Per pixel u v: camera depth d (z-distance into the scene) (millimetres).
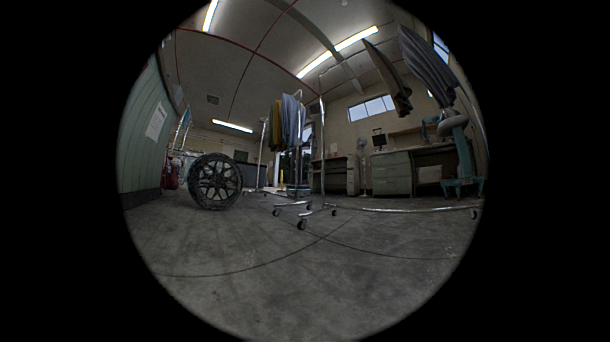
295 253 334
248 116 4370
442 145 791
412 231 326
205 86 2154
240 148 6691
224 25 633
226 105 3384
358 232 491
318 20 863
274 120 1231
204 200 692
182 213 400
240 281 149
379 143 1988
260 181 2366
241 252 284
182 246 167
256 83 2592
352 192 2038
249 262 240
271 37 1239
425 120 936
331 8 558
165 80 202
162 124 379
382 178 1591
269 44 1411
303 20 790
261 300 106
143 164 221
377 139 1989
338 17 729
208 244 257
